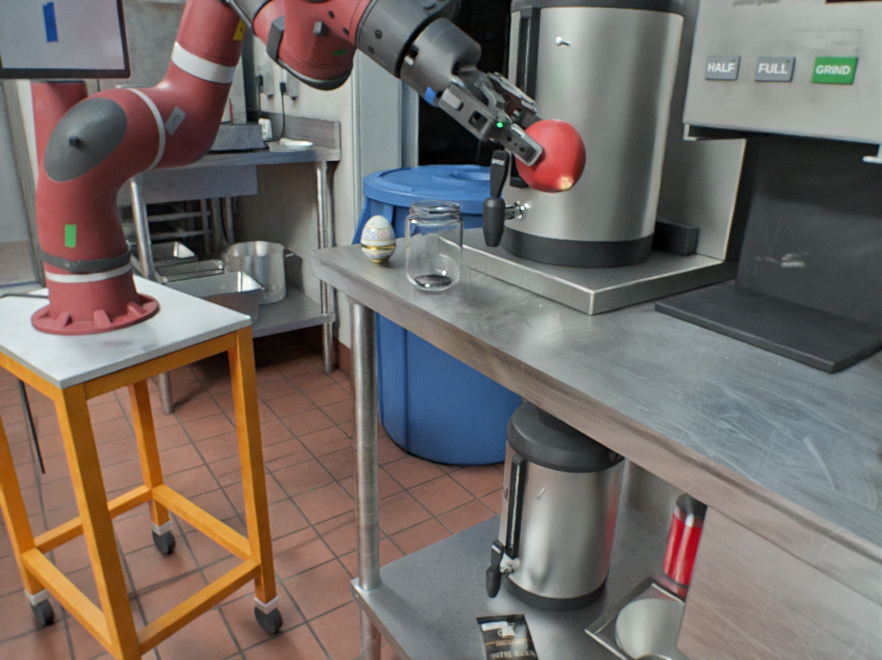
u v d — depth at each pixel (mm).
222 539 1394
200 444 2113
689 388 566
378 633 1234
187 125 1081
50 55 948
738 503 446
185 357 1058
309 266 2777
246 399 1185
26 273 3592
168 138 1044
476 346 669
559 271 795
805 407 537
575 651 1068
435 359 1904
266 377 2596
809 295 749
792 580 438
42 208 993
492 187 792
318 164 2328
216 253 3366
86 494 968
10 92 3192
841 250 710
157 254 3122
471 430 1978
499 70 5407
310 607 1476
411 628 1105
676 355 634
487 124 591
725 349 652
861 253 693
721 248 864
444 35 618
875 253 682
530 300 781
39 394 2398
